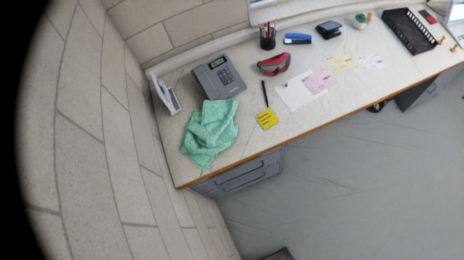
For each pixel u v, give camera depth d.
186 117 1.056
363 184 1.875
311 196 1.834
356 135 2.024
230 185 1.512
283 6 1.234
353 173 1.906
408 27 1.334
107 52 0.642
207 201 1.484
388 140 2.018
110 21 0.709
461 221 1.742
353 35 1.268
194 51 1.133
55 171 0.259
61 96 0.329
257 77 1.139
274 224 1.750
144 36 0.912
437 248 1.661
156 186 0.748
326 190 1.853
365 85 1.148
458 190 1.855
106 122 0.532
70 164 0.314
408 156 1.970
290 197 1.827
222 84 1.078
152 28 0.899
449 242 1.674
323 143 1.989
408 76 1.187
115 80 0.673
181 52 1.130
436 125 2.093
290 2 1.250
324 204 1.814
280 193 1.836
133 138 0.700
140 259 0.424
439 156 1.977
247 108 1.080
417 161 1.955
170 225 0.712
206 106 1.039
